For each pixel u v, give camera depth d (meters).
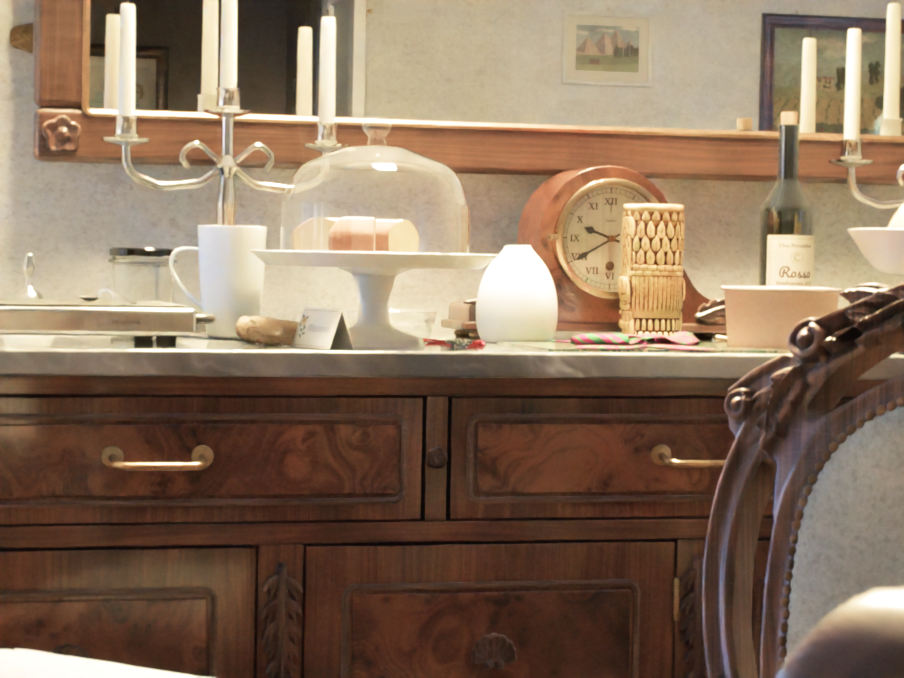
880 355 1.808
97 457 2.587
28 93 3.051
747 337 2.877
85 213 3.075
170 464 2.572
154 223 3.099
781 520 1.808
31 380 2.570
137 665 2.607
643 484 2.752
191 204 3.111
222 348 2.631
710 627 1.823
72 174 3.069
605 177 3.092
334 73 3.051
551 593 2.727
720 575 1.831
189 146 3.008
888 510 1.728
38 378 2.572
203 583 2.626
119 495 2.595
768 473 1.841
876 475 1.747
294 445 2.643
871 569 1.725
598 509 2.743
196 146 3.011
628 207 3.000
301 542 2.654
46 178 3.061
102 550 2.597
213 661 2.628
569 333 3.252
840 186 3.347
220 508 2.628
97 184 3.078
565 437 2.725
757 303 2.863
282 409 2.643
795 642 1.768
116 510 2.599
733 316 2.895
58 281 3.070
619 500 2.745
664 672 2.771
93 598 2.596
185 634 2.619
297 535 2.652
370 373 2.636
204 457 2.601
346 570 2.668
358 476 2.664
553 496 2.727
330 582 2.664
